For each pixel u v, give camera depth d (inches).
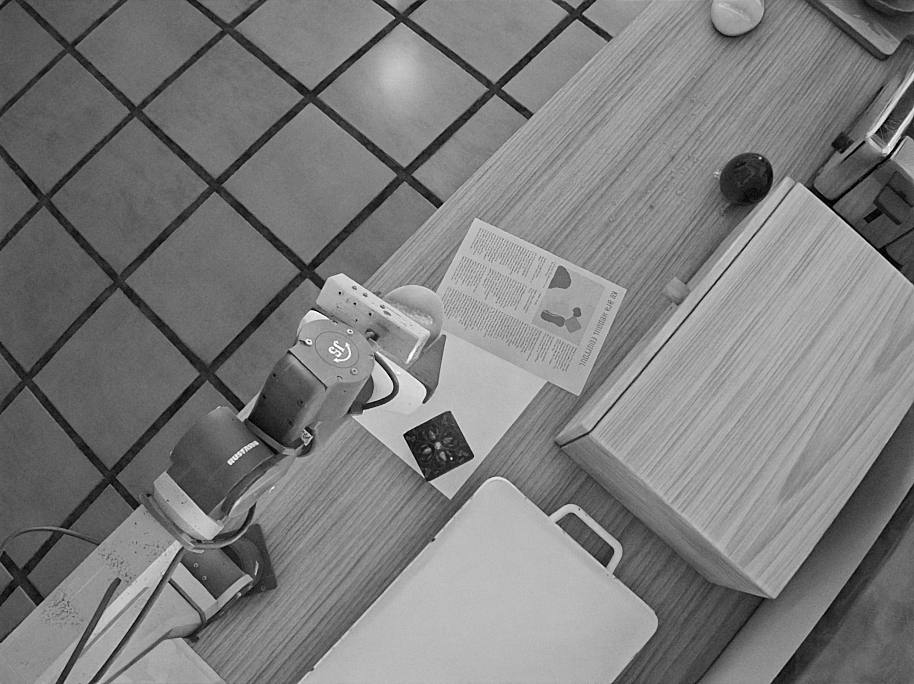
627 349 34.51
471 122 76.06
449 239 35.60
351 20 78.82
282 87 76.79
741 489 26.04
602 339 34.58
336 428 22.05
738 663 29.46
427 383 24.65
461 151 75.28
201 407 68.99
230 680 30.85
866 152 30.27
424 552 31.55
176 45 78.01
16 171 74.56
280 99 76.45
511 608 31.62
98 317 70.82
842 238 28.33
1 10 79.46
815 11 39.25
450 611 31.56
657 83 37.78
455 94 76.79
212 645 31.19
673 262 35.52
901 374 27.09
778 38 38.70
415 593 31.72
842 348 27.29
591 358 34.36
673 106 37.48
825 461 26.30
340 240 73.07
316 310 25.20
